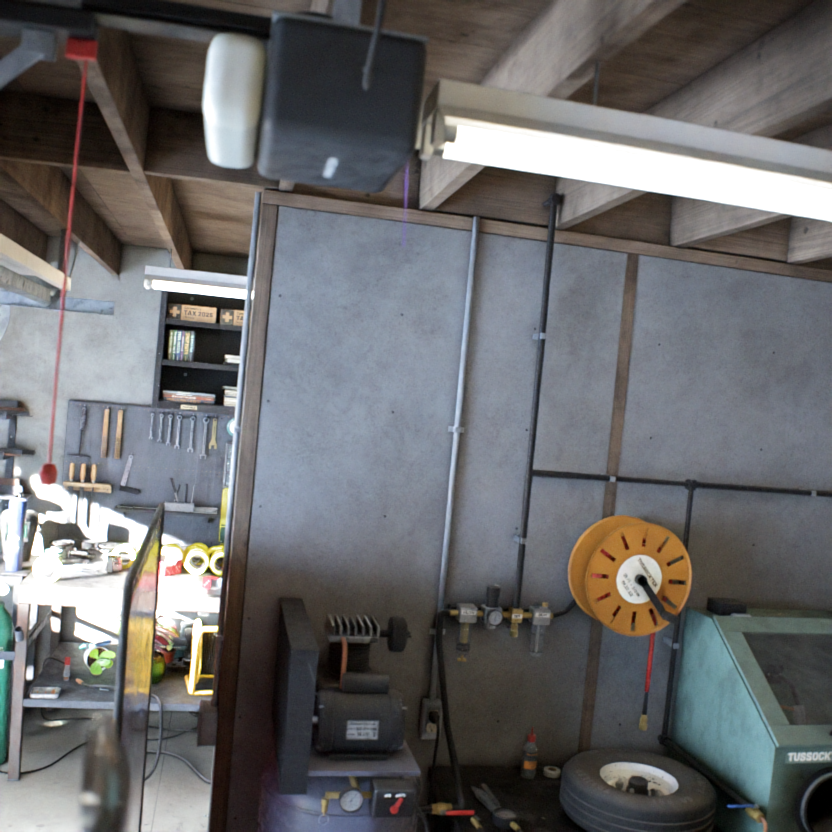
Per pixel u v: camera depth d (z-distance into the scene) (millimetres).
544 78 1522
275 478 2463
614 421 2671
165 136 2367
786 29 1506
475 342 2571
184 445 5080
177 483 5080
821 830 2253
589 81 1901
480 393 2581
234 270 5122
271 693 2484
